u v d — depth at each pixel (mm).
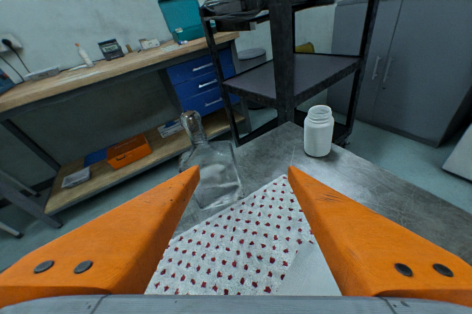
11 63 1351
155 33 1688
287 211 274
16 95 1007
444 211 238
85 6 1402
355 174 306
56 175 1668
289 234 248
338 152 351
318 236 93
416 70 1192
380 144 1447
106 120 1810
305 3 1095
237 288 212
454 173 1147
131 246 69
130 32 1599
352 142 1522
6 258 1279
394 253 66
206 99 1515
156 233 81
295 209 274
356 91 1157
